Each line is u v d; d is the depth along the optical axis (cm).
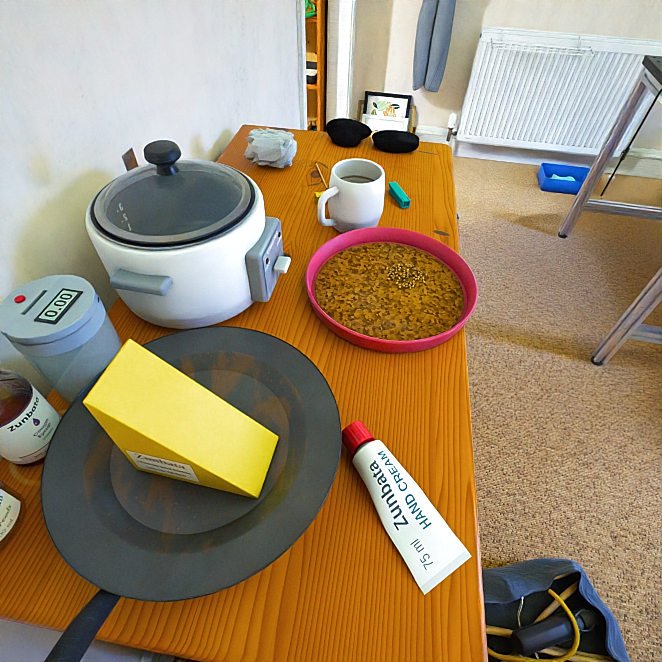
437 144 86.9
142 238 41.4
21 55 41.6
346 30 228.5
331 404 39.7
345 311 53.3
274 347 44.2
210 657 30.7
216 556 31.1
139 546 31.6
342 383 46.8
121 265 42.8
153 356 32.6
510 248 219.4
